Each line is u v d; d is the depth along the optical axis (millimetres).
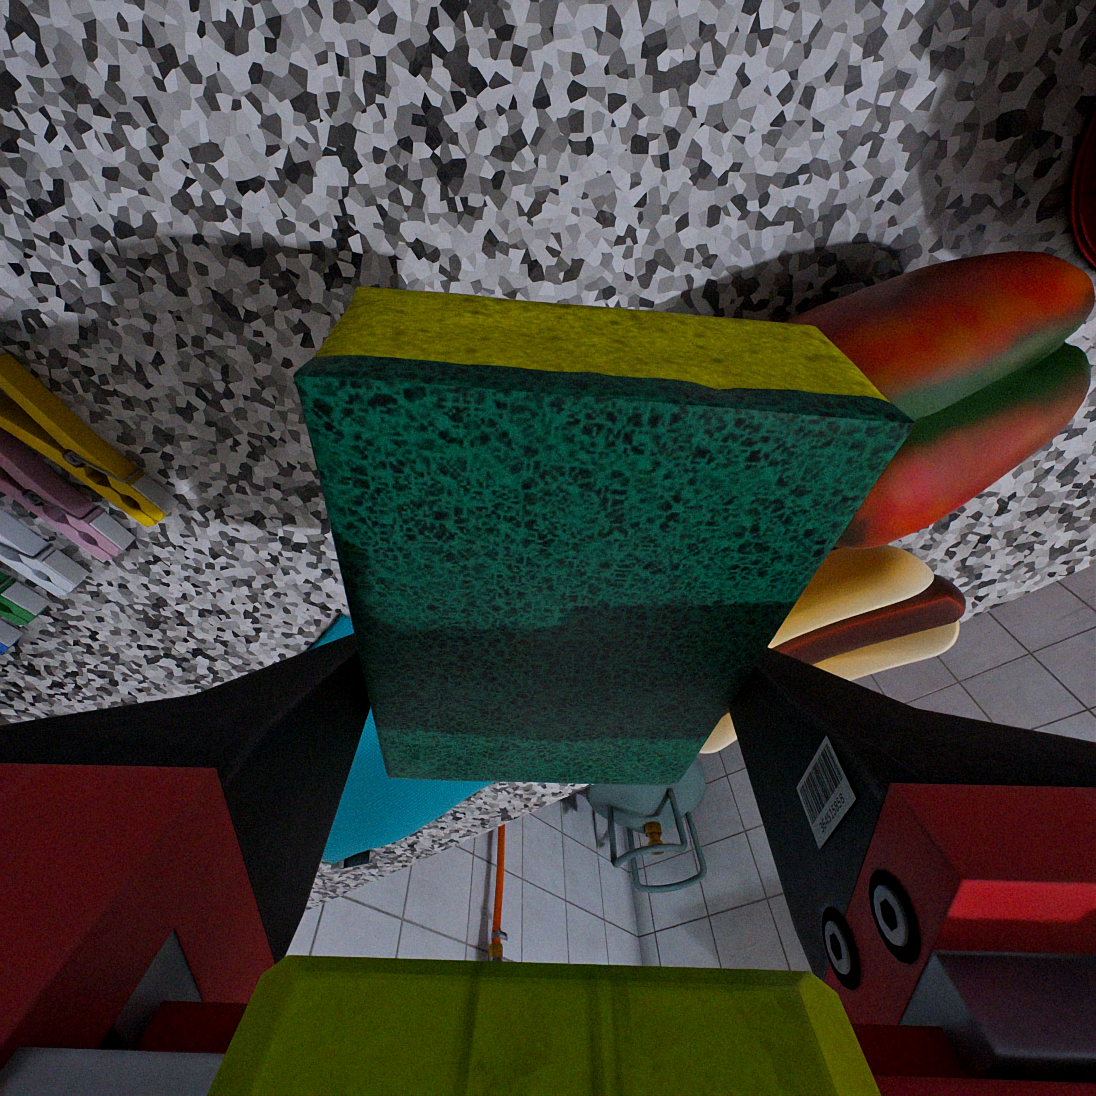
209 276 176
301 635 275
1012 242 174
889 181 164
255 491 225
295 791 78
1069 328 136
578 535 71
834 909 68
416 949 861
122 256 173
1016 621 1234
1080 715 1058
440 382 57
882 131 157
